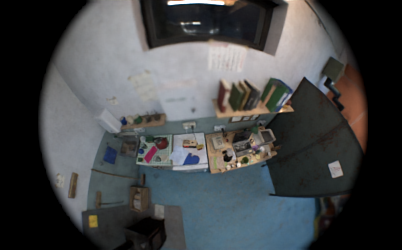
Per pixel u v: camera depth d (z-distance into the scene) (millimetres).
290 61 473
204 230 842
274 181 1163
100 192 430
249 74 631
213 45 437
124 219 522
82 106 441
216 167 1073
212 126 1249
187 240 669
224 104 623
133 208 823
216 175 1603
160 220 846
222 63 548
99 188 451
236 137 1194
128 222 547
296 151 808
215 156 1178
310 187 408
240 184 1445
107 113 639
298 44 311
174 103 649
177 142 1217
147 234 394
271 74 620
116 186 773
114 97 576
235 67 578
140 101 706
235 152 1186
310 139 590
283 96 547
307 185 467
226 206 1169
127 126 763
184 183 1485
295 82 674
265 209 982
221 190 1395
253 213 985
